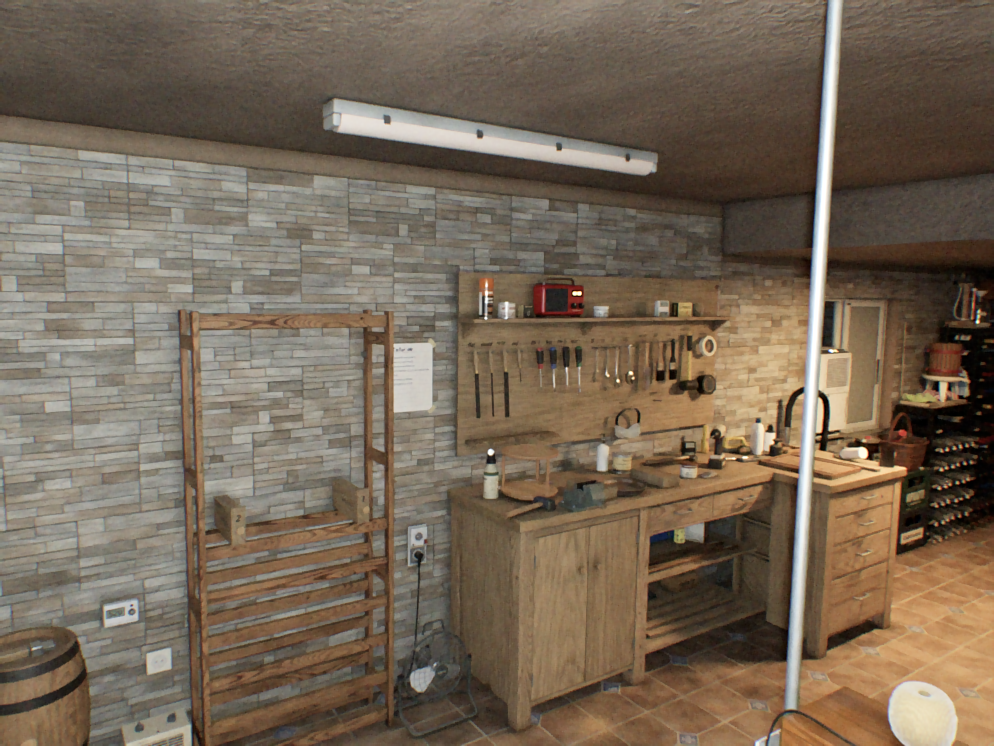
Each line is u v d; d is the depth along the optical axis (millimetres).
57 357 2397
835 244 3606
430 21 1421
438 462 3260
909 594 4347
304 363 2868
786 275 4540
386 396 2810
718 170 3056
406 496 3181
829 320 6036
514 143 2333
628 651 3248
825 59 1015
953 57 1587
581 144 2479
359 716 2880
